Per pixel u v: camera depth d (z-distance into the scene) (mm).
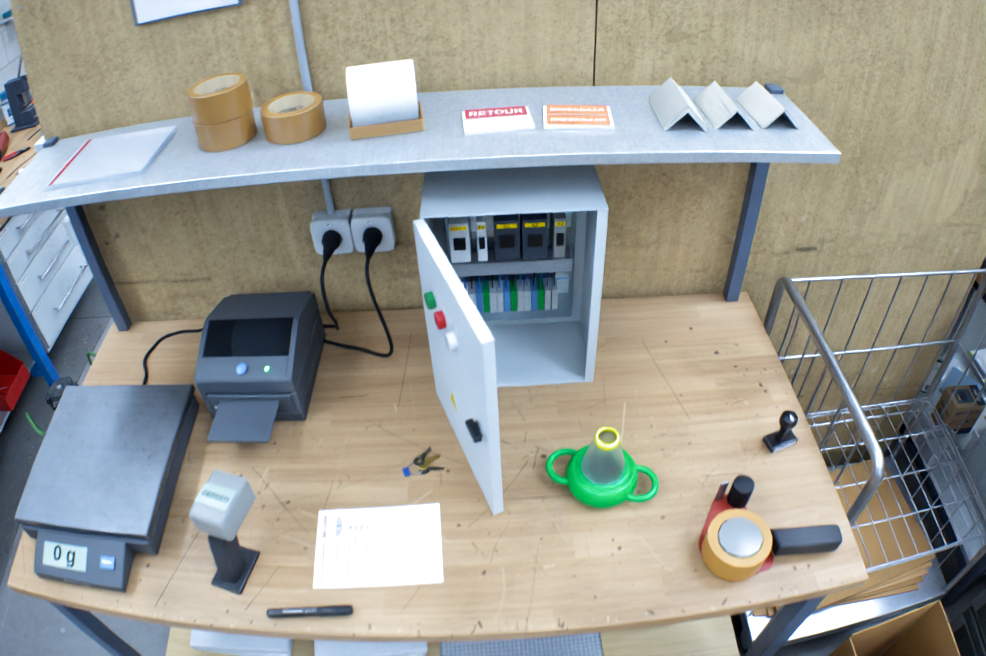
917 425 1961
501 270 1242
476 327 820
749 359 1313
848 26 1090
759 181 1252
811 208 1364
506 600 933
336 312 1485
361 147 973
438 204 1045
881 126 1232
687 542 998
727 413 1205
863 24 1086
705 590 928
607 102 1083
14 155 2309
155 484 1004
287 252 1370
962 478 1765
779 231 1401
